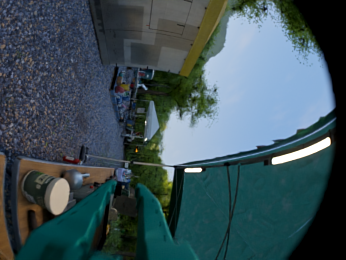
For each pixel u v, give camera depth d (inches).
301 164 9.46
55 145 56.56
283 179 15.95
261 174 26.17
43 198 7.69
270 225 15.72
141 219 2.34
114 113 214.18
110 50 91.89
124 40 80.94
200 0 39.87
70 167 19.15
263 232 18.09
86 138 99.99
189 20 56.02
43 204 7.67
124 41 81.91
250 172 31.79
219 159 47.56
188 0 42.58
